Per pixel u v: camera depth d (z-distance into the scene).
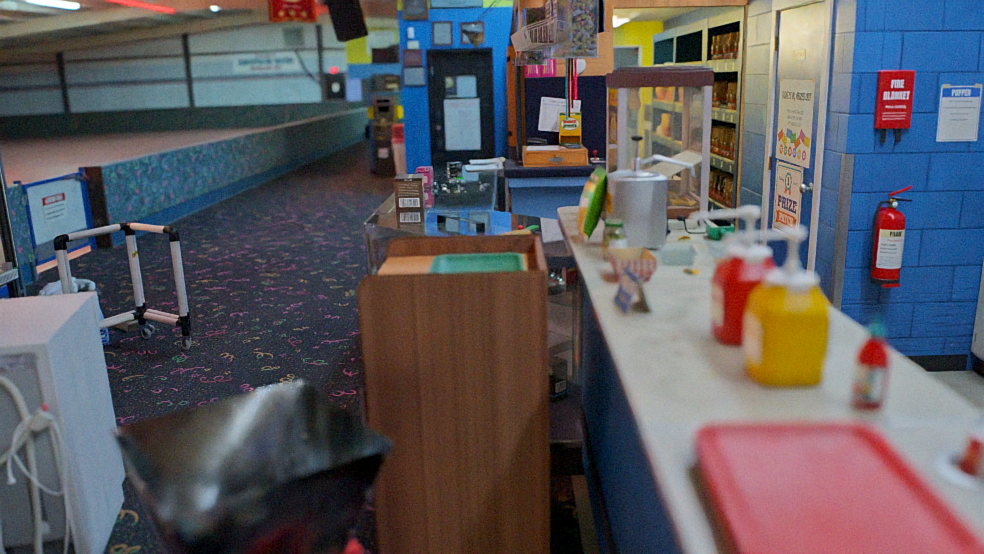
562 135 5.353
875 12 3.639
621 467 1.956
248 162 12.528
